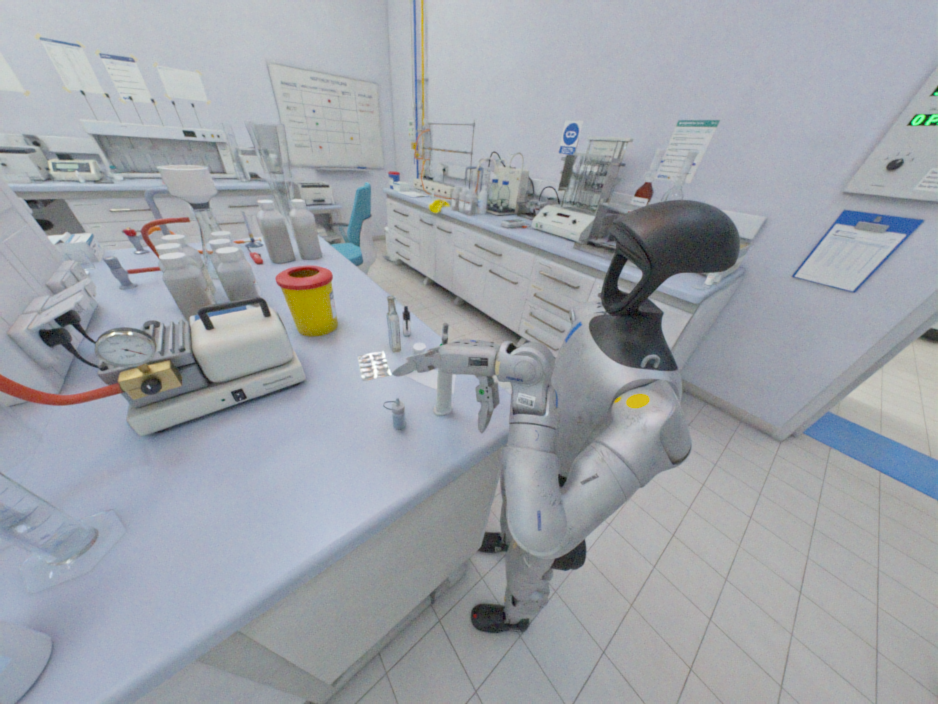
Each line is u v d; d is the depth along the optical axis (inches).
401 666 35.70
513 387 14.50
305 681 25.82
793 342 62.71
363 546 19.44
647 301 16.62
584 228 71.41
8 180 80.67
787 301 61.49
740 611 42.54
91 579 13.91
